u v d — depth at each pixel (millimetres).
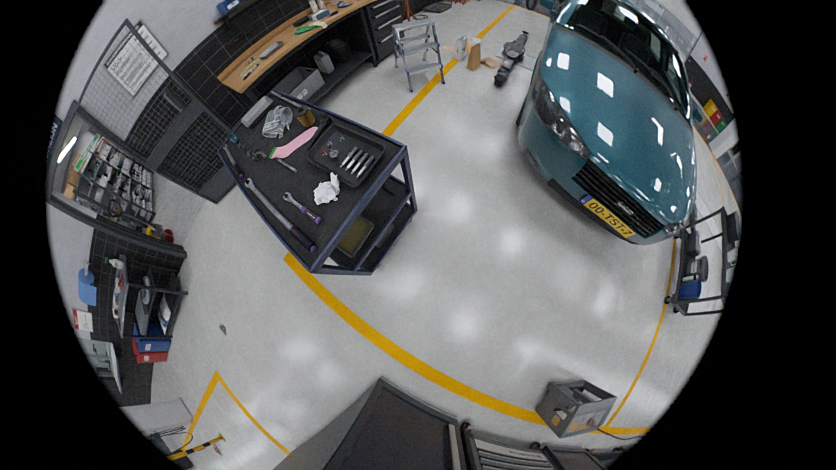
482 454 441
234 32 1177
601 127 695
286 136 818
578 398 543
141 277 1074
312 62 2179
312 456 359
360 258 899
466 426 732
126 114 619
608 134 675
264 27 1397
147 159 940
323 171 703
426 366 1056
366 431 500
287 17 1515
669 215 451
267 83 1854
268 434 782
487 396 869
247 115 936
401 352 1124
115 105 474
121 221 1558
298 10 1549
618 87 655
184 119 1052
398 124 1858
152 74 704
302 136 791
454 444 505
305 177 707
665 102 480
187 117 1065
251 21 1239
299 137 792
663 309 578
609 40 651
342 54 2015
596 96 714
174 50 778
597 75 722
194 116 1111
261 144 836
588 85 742
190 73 1045
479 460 392
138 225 2033
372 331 1211
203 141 1520
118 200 1522
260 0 1145
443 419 767
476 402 863
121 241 805
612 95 670
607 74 693
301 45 1395
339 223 616
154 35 516
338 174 681
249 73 1206
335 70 2079
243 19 1157
